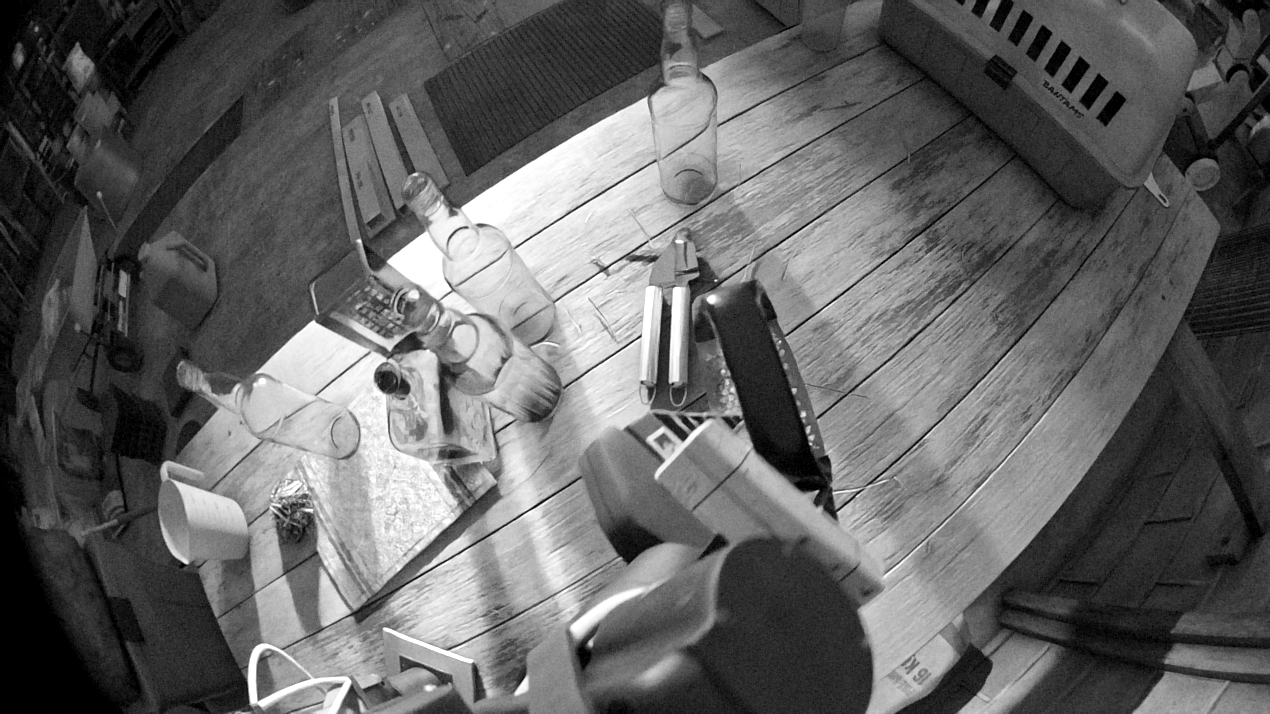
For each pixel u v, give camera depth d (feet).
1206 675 1.136
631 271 2.095
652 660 0.260
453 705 0.243
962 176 2.348
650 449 0.791
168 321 4.267
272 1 7.482
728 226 2.190
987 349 2.001
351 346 1.893
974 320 2.052
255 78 6.238
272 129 5.708
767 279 2.099
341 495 1.605
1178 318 2.073
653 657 0.267
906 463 1.812
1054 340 2.021
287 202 5.150
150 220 5.024
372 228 4.939
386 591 1.471
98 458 2.549
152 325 4.190
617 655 0.319
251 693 0.412
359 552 1.513
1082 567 3.436
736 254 2.139
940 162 2.374
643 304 2.040
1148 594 2.316
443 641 1.418
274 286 4.654
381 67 6.121
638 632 0.327
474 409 1.651
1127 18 1.639
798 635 0.326
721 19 6.405
